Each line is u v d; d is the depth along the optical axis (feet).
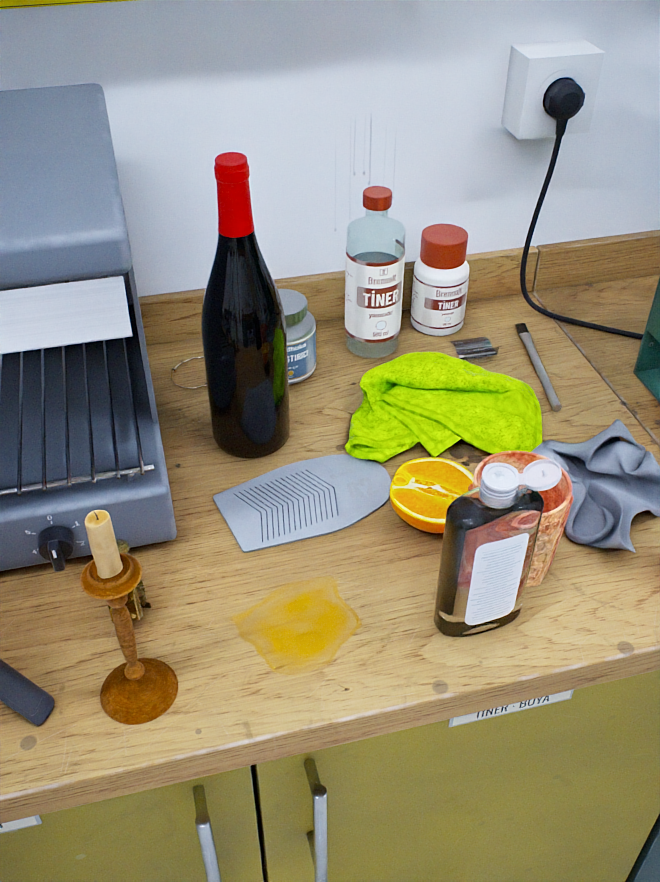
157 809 2.390
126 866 2.546
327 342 3.412
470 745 2.602
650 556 2.563
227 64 2.862
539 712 2.580
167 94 2.875
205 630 2.362
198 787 2.355
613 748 2.856
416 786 2.681
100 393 2.752
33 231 1.905
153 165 3.012
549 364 3.298
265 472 2.841
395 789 2.659
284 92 2.966
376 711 2.175
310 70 2.941
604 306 3.611
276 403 2.782
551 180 3.443
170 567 2.532
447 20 2.950
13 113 2.425
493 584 2.213
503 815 2.970
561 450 2.812
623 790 3.088
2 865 2.373
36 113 2.425
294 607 2.418
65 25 2.672
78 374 2.828
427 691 2.216
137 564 1.952
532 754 2.739
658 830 3.436
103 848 2.449
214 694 2.210
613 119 3.341
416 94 3.086
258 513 2.685
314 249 3.374
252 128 3.016
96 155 2.211
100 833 2.395
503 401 2.942
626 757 2.923
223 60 2.851
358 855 2.886
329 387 3.190
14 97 2.518
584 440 2.962
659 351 3.204
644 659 2.337
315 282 3.399
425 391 3.022
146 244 3.189
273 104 2.982
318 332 3.465
